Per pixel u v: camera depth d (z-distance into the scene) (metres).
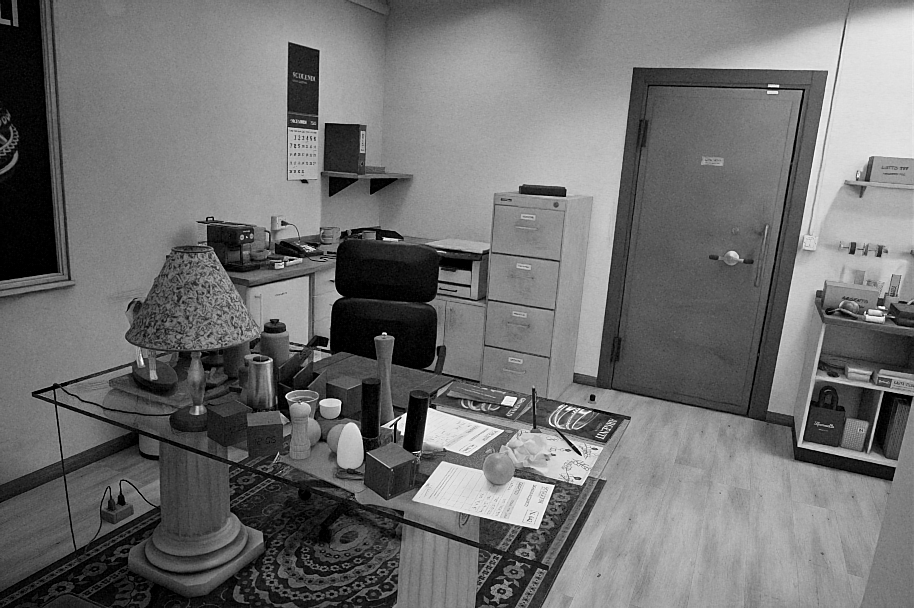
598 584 2.409
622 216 4.249
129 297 3.101
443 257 4.558
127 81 2.910
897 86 3.487
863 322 3.231
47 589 2.166
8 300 2.578
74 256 2.810
